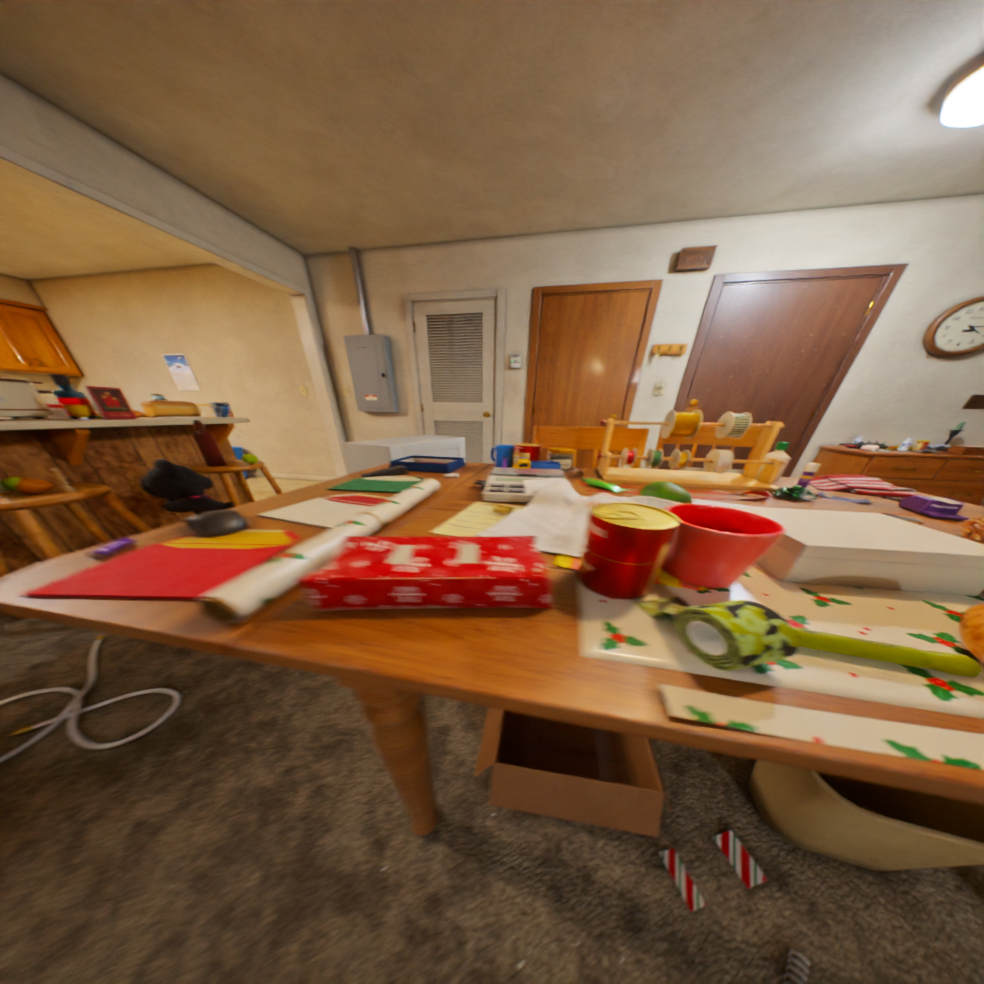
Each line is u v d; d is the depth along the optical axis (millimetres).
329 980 432
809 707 199
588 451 2679
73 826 586
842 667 231
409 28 947
